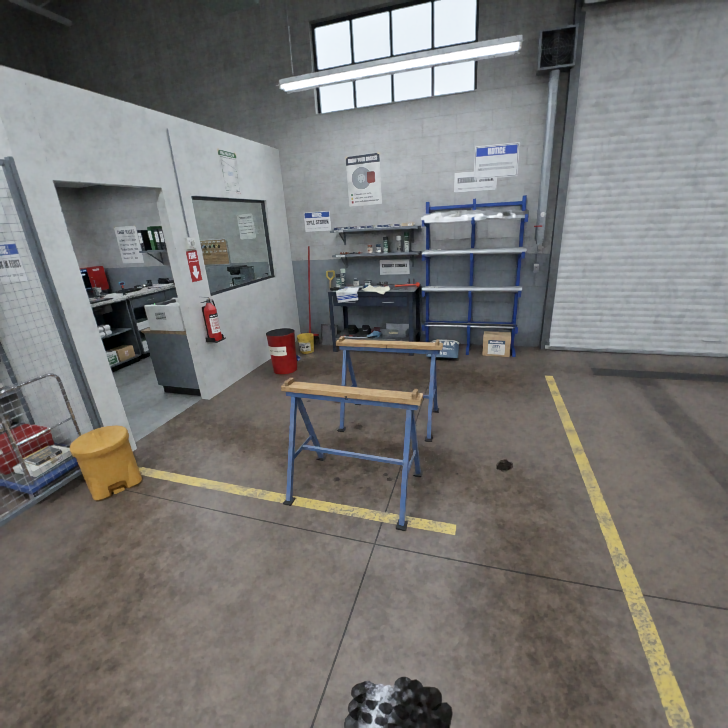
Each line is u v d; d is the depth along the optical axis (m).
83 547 2.111
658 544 1.905
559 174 4.086
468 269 4.805
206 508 2.378
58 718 1.322
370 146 4.612
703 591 1.643
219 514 2.321
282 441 3.087
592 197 4.083
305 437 3.126
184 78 4.974
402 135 4.461
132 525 2.263
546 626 1.562
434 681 1.397
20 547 2.124
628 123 3.754
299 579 1.856
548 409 3.326
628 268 4.204
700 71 3.437
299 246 5.379
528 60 3.839
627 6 3.429
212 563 1.973
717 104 3.487
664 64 3.505
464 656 1.474
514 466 2.601
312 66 4.480
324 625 1.629
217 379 4.050
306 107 4.662
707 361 4.119
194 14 4.633
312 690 1.391
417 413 3.404
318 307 5.647
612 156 3.889
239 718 1.314
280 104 4.740
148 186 3.055
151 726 1.297
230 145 4.015
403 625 1.609
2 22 4.935
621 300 4.344
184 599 1.779
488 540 2.015
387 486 2.486
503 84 3.981
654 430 2.902
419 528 2.126
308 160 4.897
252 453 2.944
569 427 3.025
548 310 4.605
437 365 4.487
